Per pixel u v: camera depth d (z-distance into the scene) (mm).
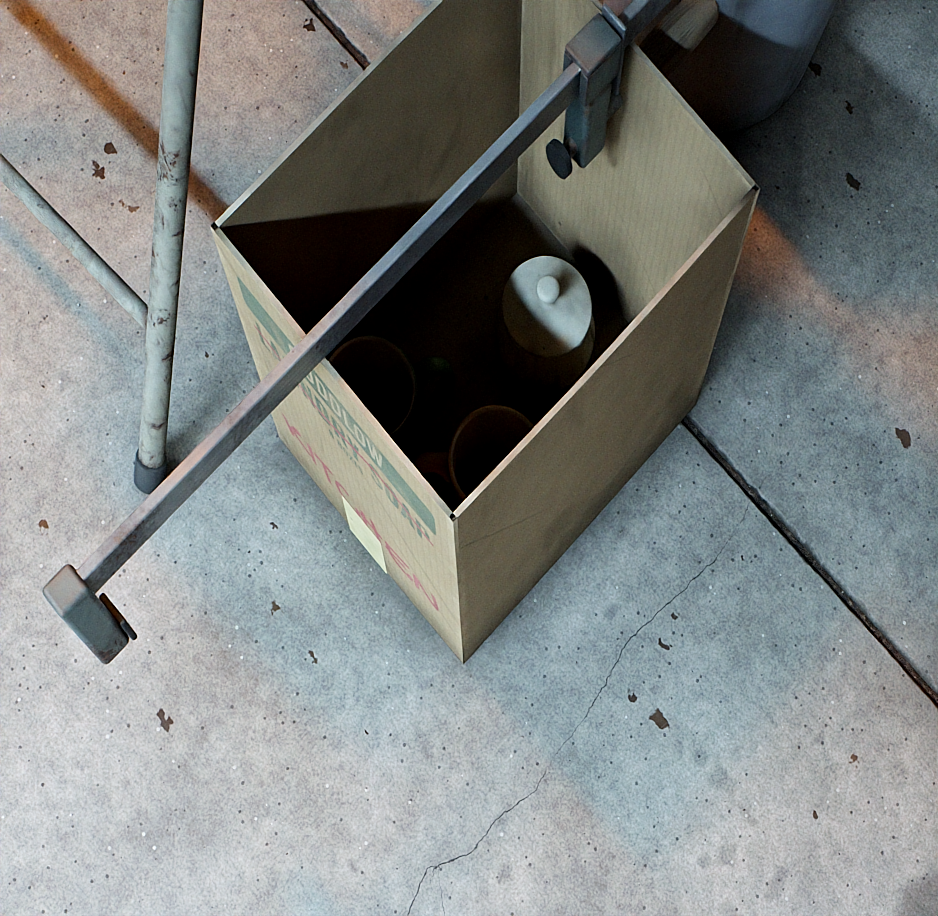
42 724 1004
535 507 896
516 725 1031
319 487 1046
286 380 769
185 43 753
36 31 1091
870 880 1033
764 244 1111
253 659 1024
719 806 1033
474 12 868
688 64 1043
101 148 1080
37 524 1027
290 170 819
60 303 1057
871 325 1107
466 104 938
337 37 1115
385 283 788
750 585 1064
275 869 1000
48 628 1015
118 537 741
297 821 1007
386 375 1005
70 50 1091
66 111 1082
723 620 1057
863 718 1053
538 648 1042
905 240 1122
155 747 1007
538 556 994
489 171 799
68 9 1097
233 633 1026
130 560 1028
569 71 807
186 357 1057
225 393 1055
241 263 794
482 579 913
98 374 1050
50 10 1095
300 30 1110
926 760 1052
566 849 1019
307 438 960
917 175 1132
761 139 1126
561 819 1022
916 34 1154
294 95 1100
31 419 1040
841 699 1054
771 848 1031
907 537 1080
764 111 1113
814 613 1064
